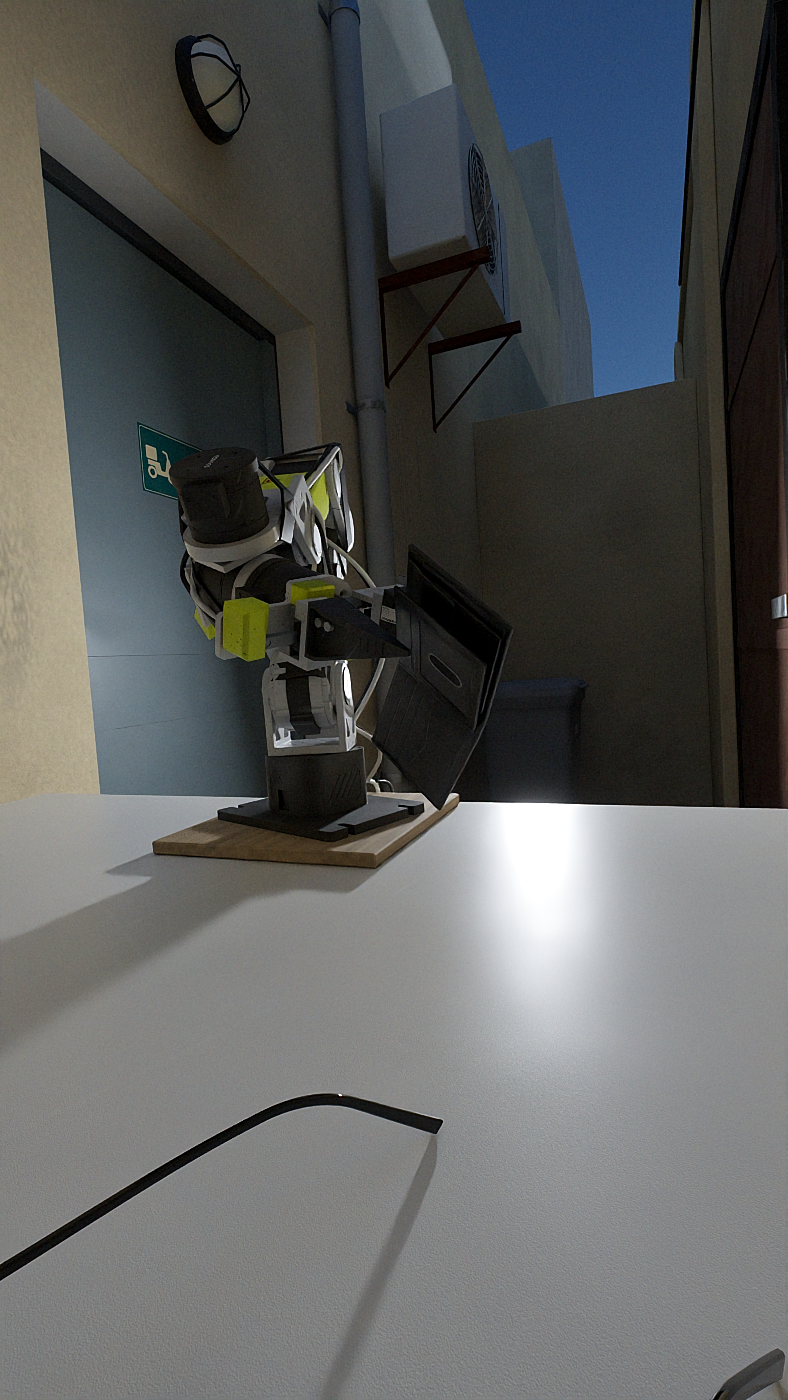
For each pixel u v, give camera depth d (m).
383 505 2.271
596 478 3.616
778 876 0.445
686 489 3.455
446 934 0.387
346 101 2.192
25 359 1.097
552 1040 0.275
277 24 1.924
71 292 1.380
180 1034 0.298
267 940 0.396
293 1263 0.180
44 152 1.316
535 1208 0.192
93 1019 0.317
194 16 1.560
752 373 1.499
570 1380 0.146
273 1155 0.220
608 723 3.693
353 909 0.437
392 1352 0.155
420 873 0.501
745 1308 0.159
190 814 0.771
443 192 2.362
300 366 2.087
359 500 2.324
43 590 1.111
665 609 3.538
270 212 1.844
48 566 1.122
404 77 2.970
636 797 3.668
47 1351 0.160
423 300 2.749
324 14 2.213
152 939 0.409
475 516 3.831
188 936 0.410
